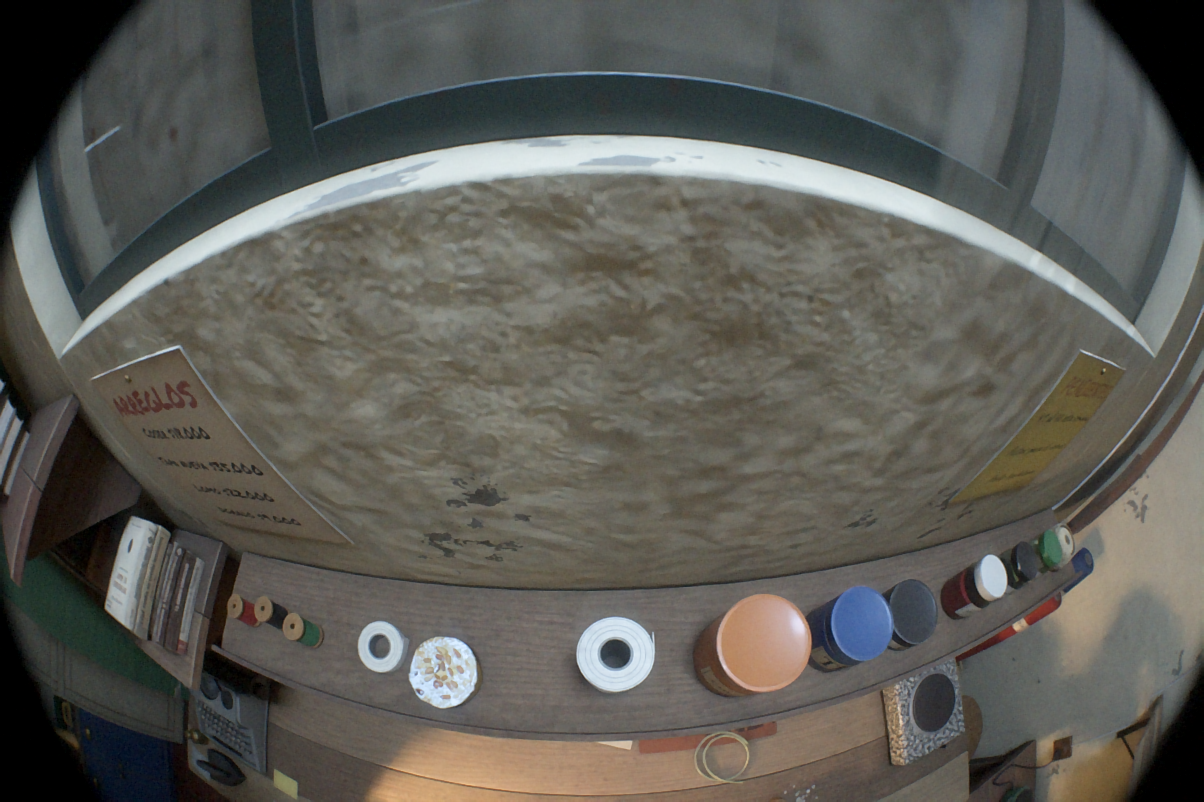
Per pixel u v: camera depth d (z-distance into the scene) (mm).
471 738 650
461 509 282
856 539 379
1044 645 603
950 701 562
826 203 116
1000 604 375
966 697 789
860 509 317
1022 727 540
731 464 245
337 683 332
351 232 117
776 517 312
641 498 273
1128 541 354
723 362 178
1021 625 578
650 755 646
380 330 154
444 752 620
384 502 275
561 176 112
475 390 187
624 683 269
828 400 200
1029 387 191
